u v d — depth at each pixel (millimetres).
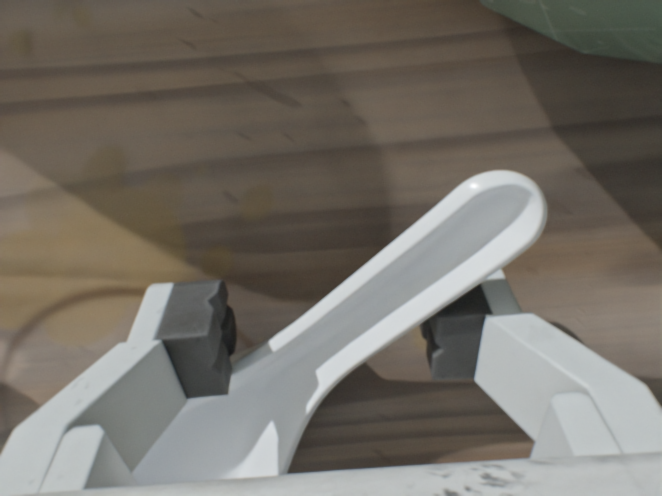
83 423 74
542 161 104
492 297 87
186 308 91
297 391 109
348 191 106
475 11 94
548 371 75
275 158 103
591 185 106
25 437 71
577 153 104
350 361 95
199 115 100
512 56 97
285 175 105
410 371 123
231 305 116
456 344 89
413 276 83
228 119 100
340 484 54
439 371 93
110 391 77
